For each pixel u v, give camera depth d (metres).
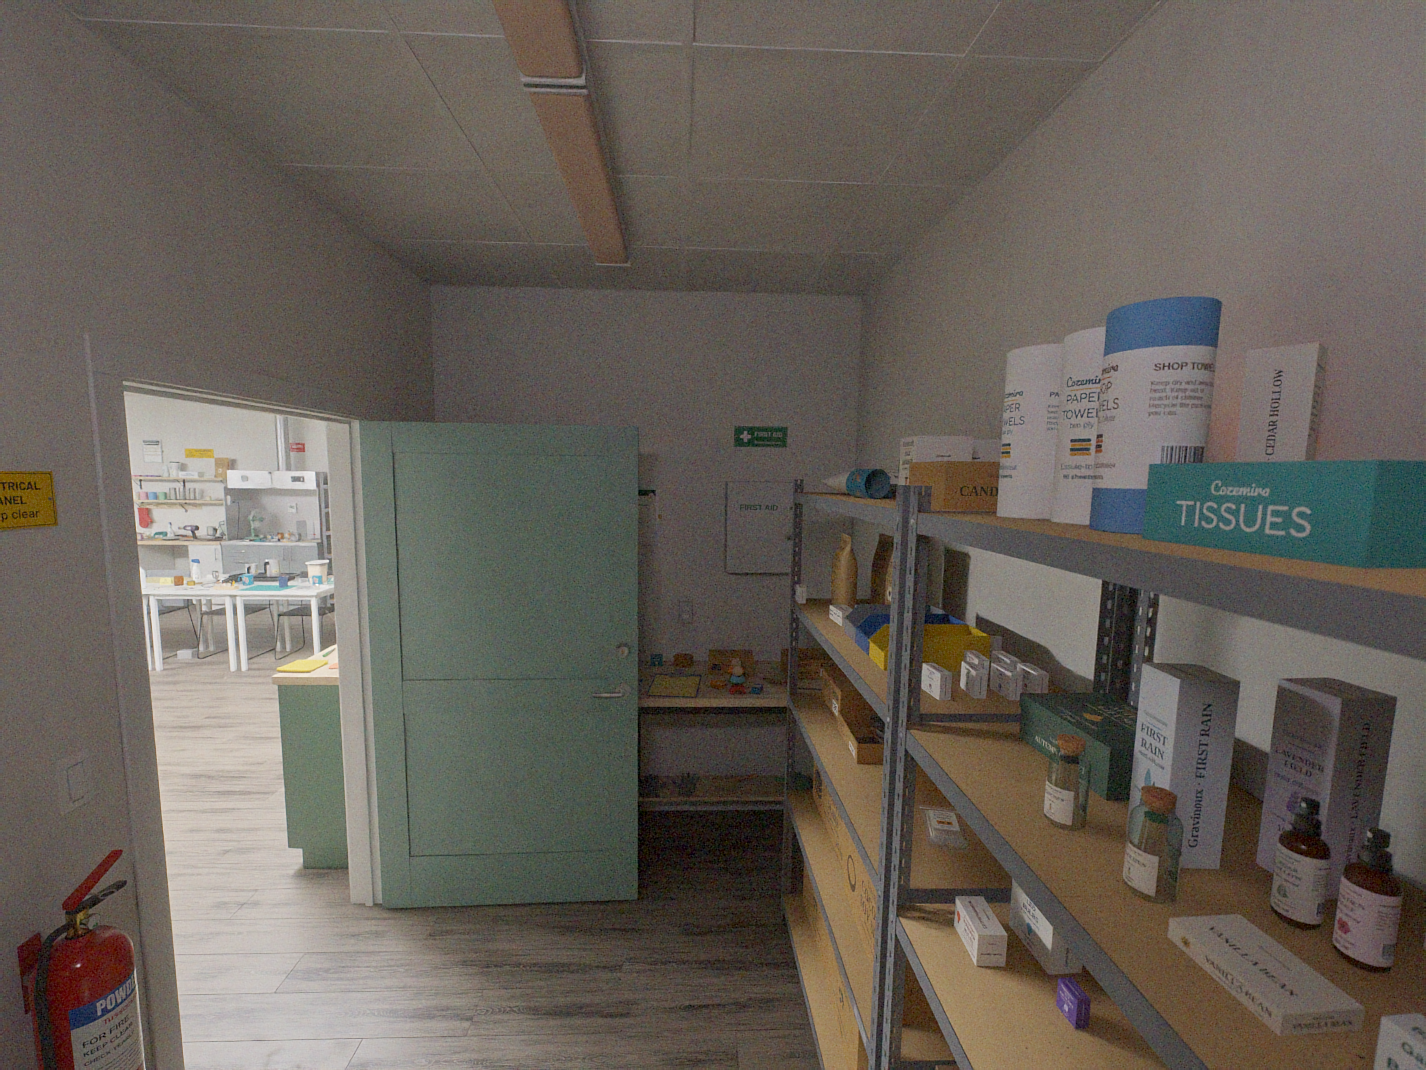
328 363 2.230
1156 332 0.750
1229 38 1.062
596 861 2.699
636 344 3.200
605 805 2.682
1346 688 0.748
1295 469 0.550
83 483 1.318
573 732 2.635
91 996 1.182
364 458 2.439
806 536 3.347
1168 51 1.196
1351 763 0.723
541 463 2.499
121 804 1.416
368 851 2.659
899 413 2.647
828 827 2.277
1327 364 0.896
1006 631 1.767
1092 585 1.401
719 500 3.307
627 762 2.659
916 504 1.179
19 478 1.186
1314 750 0.741
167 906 1.531
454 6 1.244
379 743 2.572
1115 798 0.963
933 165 1.854
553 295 3.157
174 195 1.548
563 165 1.743
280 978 2.300
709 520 3.317
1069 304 1.494
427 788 2.616
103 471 1.351
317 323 2.161
